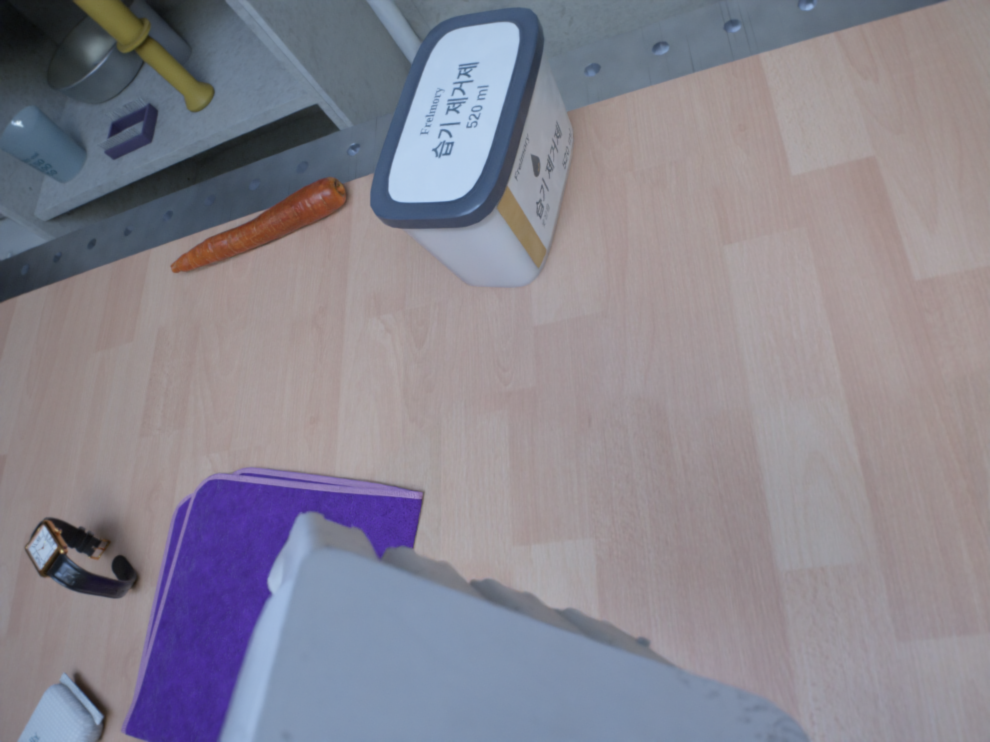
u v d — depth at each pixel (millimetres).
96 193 960
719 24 506
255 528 494
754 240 435
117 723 490
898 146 419
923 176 406
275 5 755
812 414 385
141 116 952
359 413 504
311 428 516
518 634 98
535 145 446
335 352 533
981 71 414
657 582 385
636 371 434
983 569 326
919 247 393
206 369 581
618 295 458
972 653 316
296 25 788
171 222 675
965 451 348
